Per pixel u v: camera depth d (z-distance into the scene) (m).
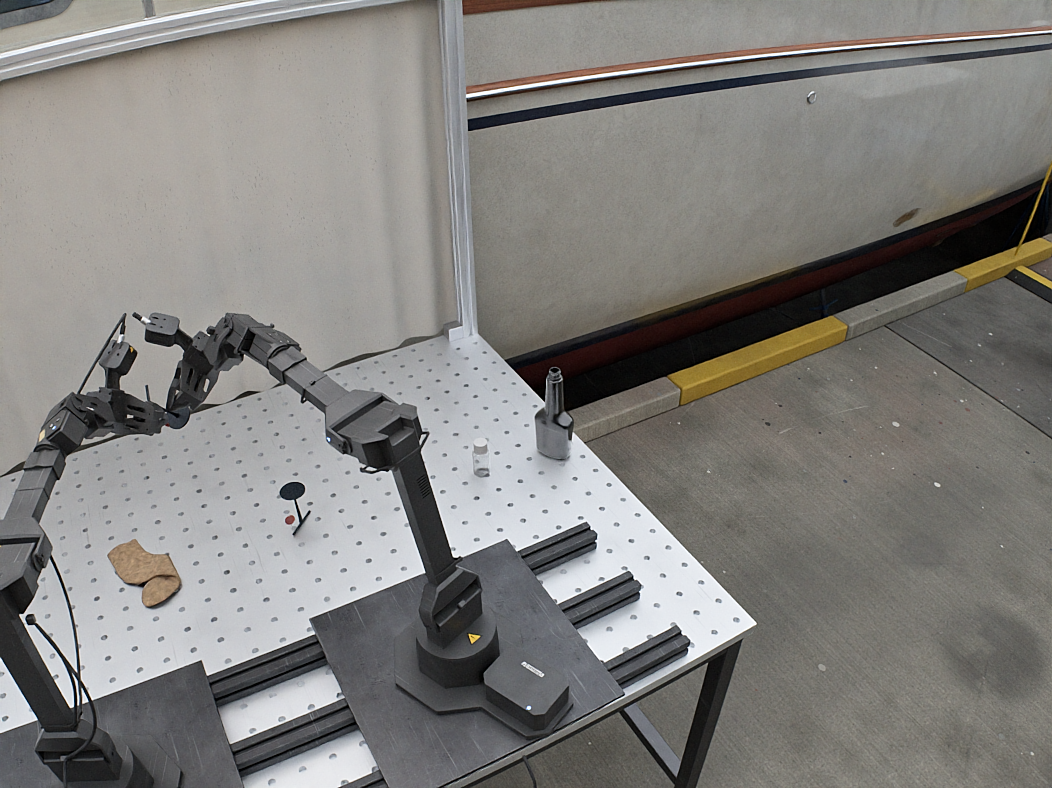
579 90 2.091
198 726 1.150
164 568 1.432
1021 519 2.637
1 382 1.583
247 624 1.366
